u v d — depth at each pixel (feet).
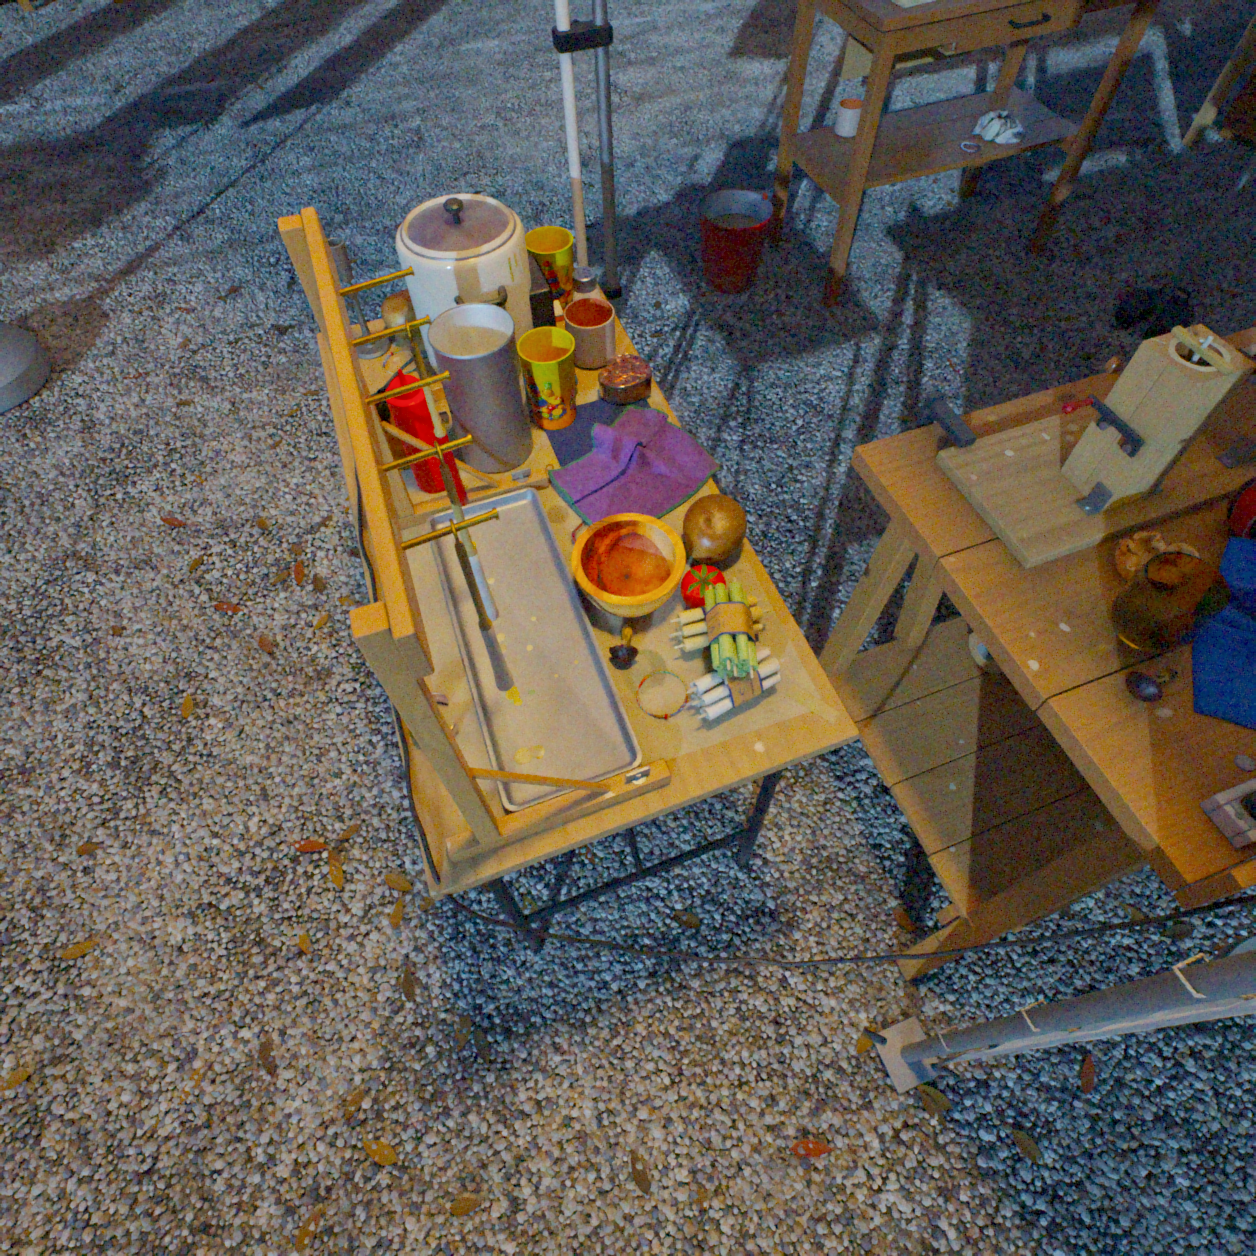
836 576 6.013
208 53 11.905
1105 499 2.785
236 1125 4.037
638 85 11.178
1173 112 10.342
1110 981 4.354
